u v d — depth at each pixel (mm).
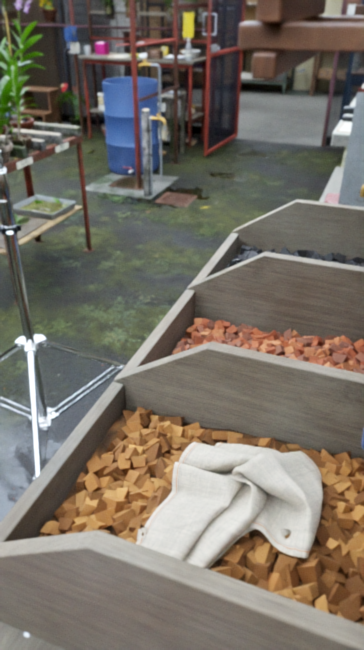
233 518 536
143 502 598
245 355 635
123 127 4628
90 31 6034
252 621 381
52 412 1883
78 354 1831
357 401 607
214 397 685
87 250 3430
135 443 675
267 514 549
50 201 3233
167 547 519
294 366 617
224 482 567
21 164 2600
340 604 494
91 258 3334
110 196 4345
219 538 516
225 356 644
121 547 413
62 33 6422
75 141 3010
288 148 5788
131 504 599
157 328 854
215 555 509
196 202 4257
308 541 516
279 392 642
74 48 5804
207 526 535
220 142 5733
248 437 690
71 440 637
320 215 1113
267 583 506
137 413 715
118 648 482
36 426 1582
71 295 2919
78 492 620
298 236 1154
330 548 533
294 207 1125
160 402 726
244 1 5398
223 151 5651
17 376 2295
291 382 627
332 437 647
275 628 374
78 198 4320
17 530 540
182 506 561
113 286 3011
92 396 2182
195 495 577
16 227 1468
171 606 411
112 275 3130
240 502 561
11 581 493
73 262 3281
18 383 2253
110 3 5713
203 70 5712
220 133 5671
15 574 483
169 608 414
